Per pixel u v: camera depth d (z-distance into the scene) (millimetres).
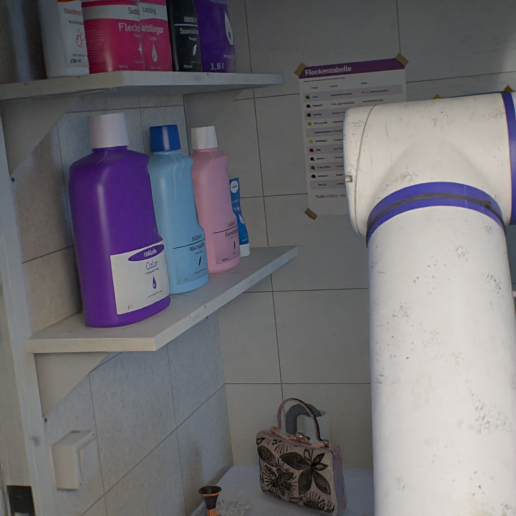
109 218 1253
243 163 1911
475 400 658
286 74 1851
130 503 1557
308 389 1955
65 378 1278
